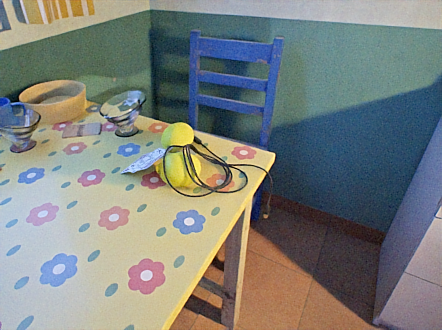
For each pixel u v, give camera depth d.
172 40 1.493
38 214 0.620
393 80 1.074
